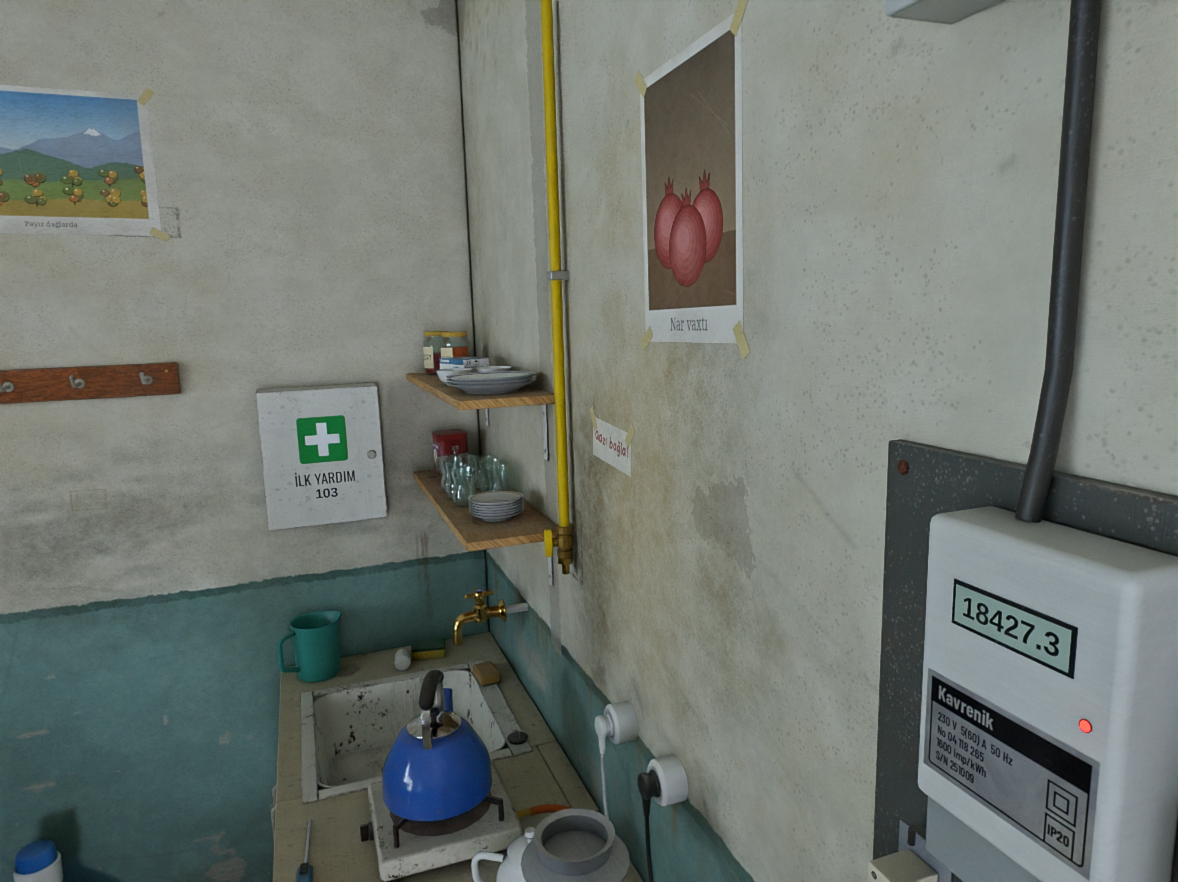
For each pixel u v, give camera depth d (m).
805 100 0.758
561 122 1.413
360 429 2.077
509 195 1.780
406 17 2.065
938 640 0.552
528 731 1.825
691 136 0.972
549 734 1.810
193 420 2.032
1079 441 0.520
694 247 0.988
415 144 2.120
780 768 0.904
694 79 0.953
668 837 1.231
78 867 2.098
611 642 1.399
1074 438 0.523
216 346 2.025
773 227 0.825
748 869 0.996
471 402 1.499
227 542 2.106
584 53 1.281
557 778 1.640
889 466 0.671
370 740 2.066
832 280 0.743
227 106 1.953
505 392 1.605
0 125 1.800
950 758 0.550
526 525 1.650
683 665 1.125
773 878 0.939
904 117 0.640
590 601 1.489
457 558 2.336
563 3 1.352
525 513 1.747
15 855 2.040
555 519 1.659
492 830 1.390
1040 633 0.471
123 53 1.861
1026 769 0.491
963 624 0.527
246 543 2.123
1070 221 0.493
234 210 1.992
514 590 2.063
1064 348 0.506
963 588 0.524
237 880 2.252
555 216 1.419
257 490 2.112
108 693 2.059
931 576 0.553
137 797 2.123
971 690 0.527
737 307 0.905
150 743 2.114
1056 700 0.466
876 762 0.721
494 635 2.354
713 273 0.950
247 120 1.972
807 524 0.814
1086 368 0.511
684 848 1.177
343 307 2.118
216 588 2.113
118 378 1.943
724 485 0.970
